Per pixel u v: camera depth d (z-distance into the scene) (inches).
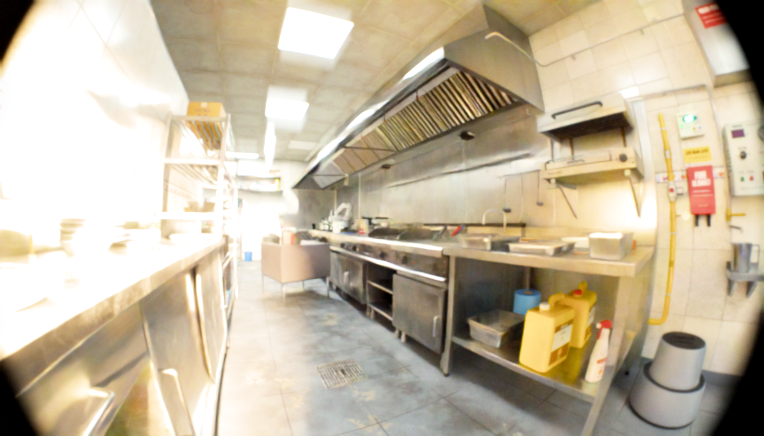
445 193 115.57
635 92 41.77
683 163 32.73
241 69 94.21
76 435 3.89
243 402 41.33
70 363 5.41
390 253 81.86
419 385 52.15
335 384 52.56
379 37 80.56
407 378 55.45
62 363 4.89
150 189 52.12
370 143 147.02
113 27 22.00
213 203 68.27
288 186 264.16
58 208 18.44
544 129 54.05
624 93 44.70
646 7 31.16
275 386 49.17
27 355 2.72
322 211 280.69
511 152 82.66
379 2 62.75
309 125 169.32
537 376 34.48
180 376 22.83
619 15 39.26
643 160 42.65
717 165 24.83
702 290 27.51
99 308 7.85
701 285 27.94
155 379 14.21
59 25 10.84
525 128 76.61
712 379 19.33
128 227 39.07
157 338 18.80
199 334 36.10
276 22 68.68
